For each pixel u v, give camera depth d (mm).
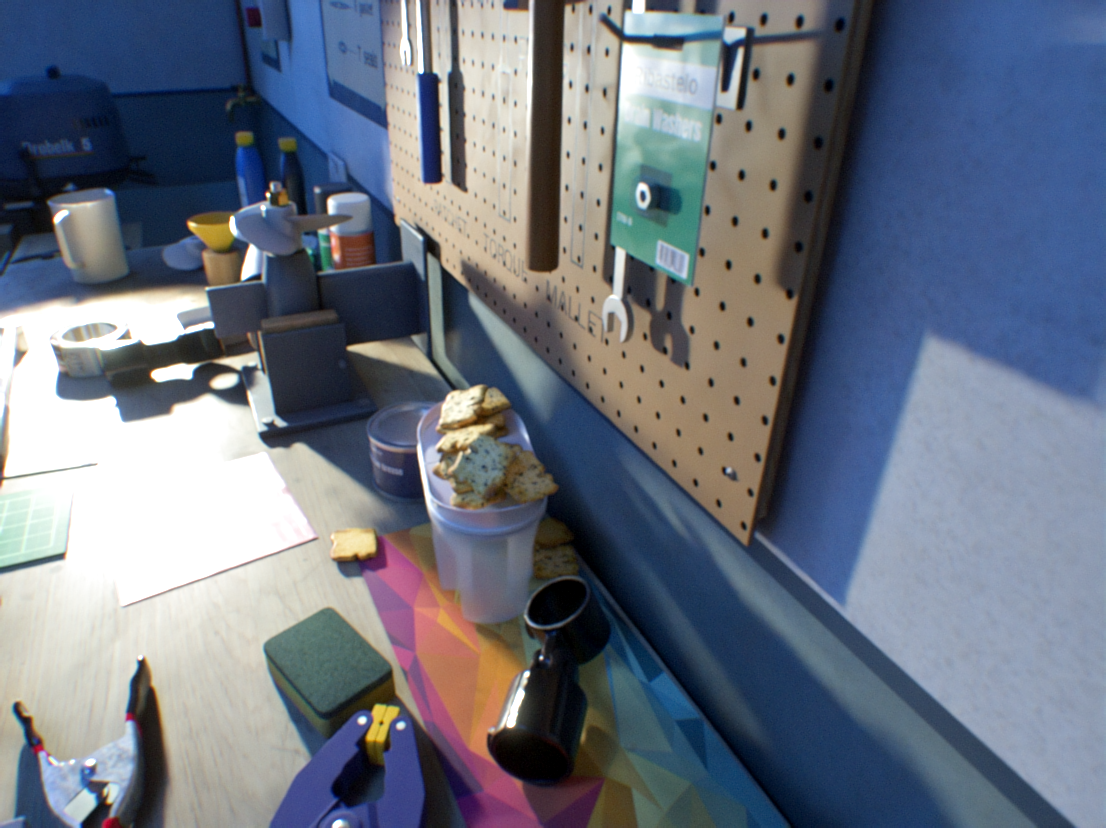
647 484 606
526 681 519
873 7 329
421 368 1075
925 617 371
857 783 441
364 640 584
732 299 427
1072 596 299
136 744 506
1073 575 297
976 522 334
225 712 560
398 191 1043
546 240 557
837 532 418
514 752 521
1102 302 267
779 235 382
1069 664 305
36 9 2370
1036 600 314
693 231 383
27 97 1930
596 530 714
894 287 351
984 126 295
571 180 575
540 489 586
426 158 806
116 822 457
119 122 2117
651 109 395
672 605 607
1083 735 304
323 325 906
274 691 578
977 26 288
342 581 688
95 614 645
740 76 382
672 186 391
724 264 427
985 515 329
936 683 372
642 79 396
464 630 635
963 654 354
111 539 732
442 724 552
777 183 376
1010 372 306
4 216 2071
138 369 996
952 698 365
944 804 381
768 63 365
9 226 2056
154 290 1339
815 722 467
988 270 306
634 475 623
